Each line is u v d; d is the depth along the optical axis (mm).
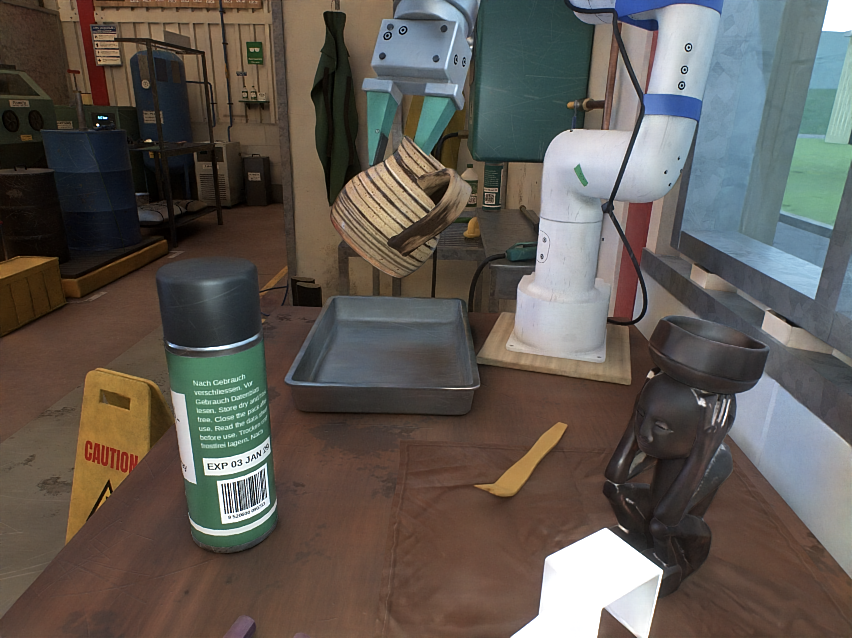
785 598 399
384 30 522
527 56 1294
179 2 7099
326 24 2801
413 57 508
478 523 465
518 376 727
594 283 773
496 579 410
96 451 1430
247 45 7239
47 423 2360
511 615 381
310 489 504
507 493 483
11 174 3739
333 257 3290
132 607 382
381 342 816
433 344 813
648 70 945
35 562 1646
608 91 1066
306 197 3182
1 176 3740
